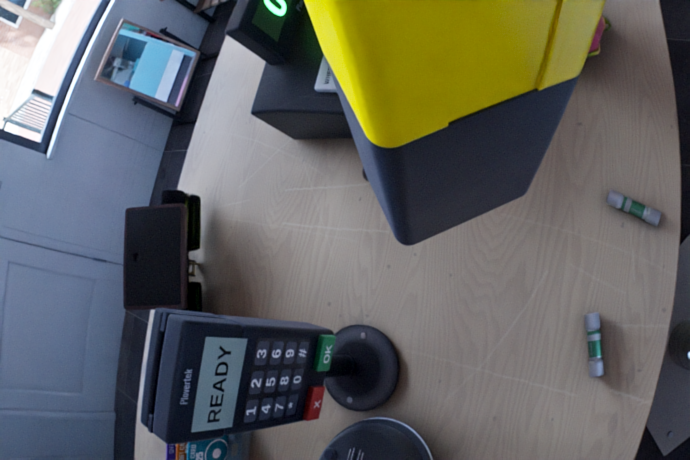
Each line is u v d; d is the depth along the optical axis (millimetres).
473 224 399
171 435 229
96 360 2193
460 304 391
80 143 1982
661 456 890
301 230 507
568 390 322
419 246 425
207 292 576
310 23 457
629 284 312
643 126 323
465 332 383
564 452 310
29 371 1793
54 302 1948
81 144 1989
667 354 954
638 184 320
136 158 2312
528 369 346
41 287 1872
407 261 428
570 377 324
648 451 918
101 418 2195
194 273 577
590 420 305
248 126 599
